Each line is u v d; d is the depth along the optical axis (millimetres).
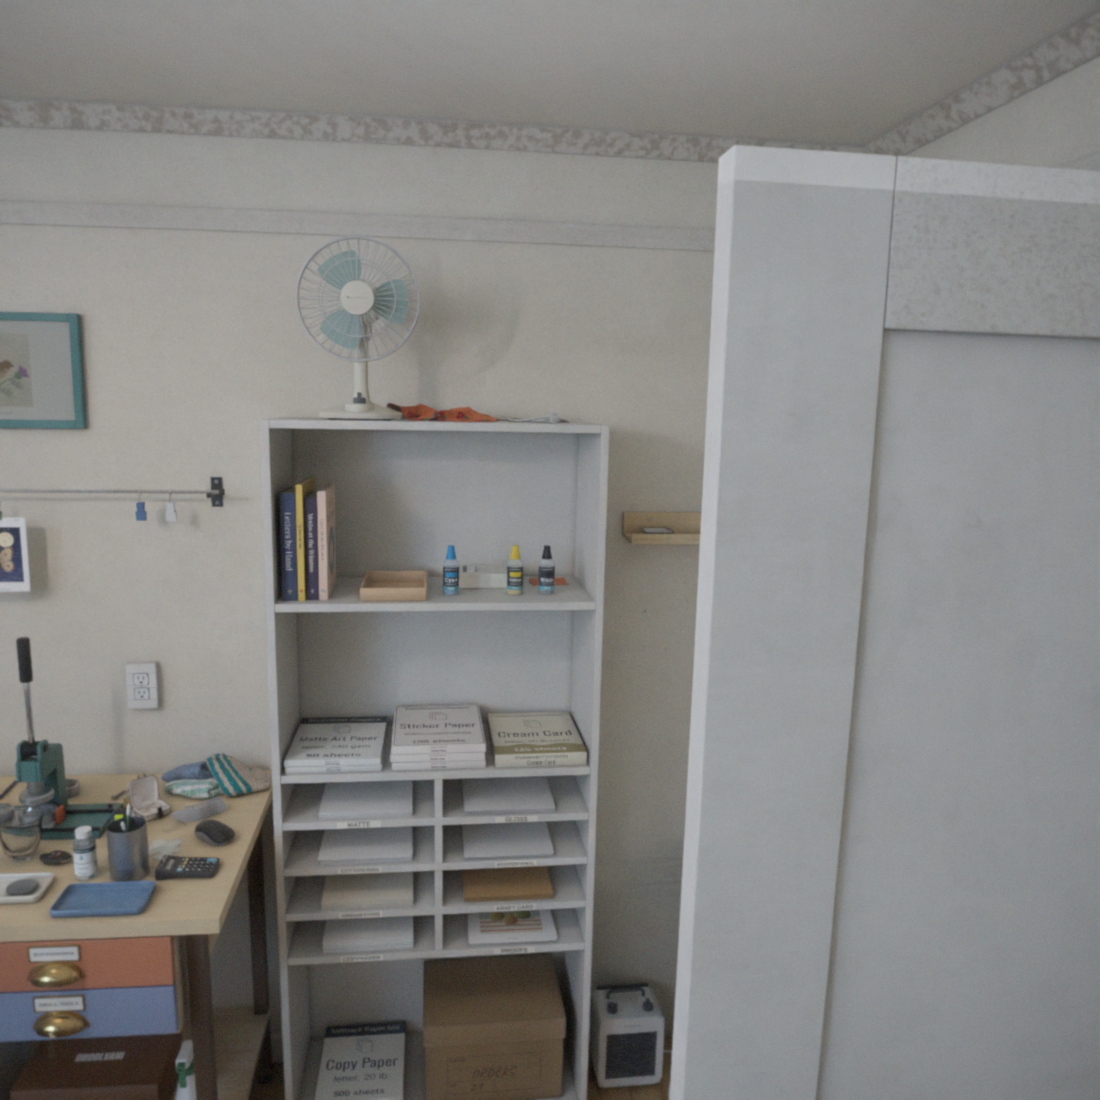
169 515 2113
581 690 2220
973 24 1484
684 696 2445
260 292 2130
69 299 2080
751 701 678
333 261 1936
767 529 656
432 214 2148
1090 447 688
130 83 1856
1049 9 1416
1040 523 693
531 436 2252
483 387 2234
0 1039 1643
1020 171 633
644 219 2212
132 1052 2046
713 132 2126
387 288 1955
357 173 2111
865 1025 754
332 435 2191
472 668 2338
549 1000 2292
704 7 1453
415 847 2161
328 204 2115
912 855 731
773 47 1609
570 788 2245
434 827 2222
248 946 2414
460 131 2090
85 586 2197
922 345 657
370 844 2139
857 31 1528
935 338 657
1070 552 701
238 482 2200
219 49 1668
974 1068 777
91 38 1619
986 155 1785
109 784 2214
